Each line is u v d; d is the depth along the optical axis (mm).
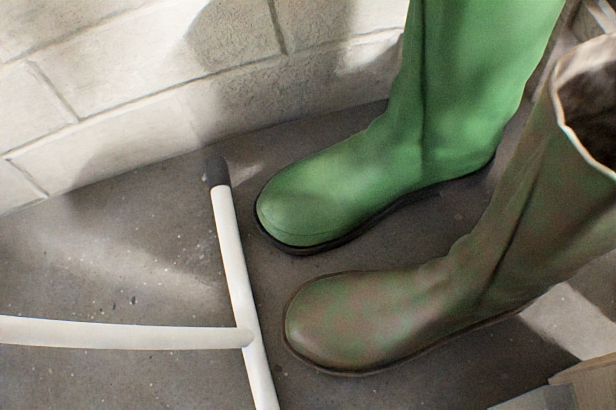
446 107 387
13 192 565
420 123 414
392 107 431
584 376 352
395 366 468
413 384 474
